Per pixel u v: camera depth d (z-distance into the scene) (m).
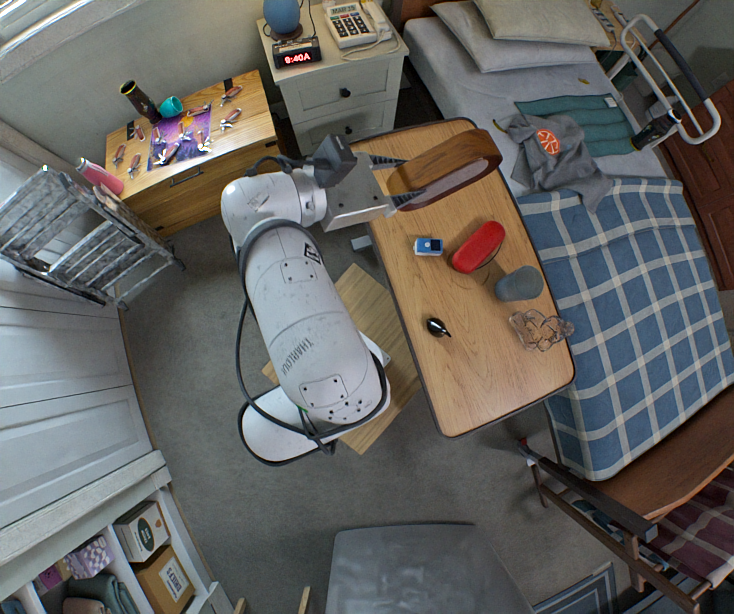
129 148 1.012
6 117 0.740
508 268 0.665
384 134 0.703
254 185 0.309
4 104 0.694
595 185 0.815
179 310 1.382
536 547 1.230
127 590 0.759
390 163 0.436
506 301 0.654
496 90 0.936
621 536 0.811
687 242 0.860
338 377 0.204
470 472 1.295
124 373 1.275
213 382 1.338
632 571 0.624
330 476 1.288
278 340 0.222
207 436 1.301
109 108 0.989
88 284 1.089
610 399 0.779
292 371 0.208
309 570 1.211
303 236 0.278
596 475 0.755
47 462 0.706
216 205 1.347
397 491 1.281
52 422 0.789
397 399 0.744
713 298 0.824
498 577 0.839
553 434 0.981
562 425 0.899
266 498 1.265
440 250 0.634
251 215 0.306
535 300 0.655
